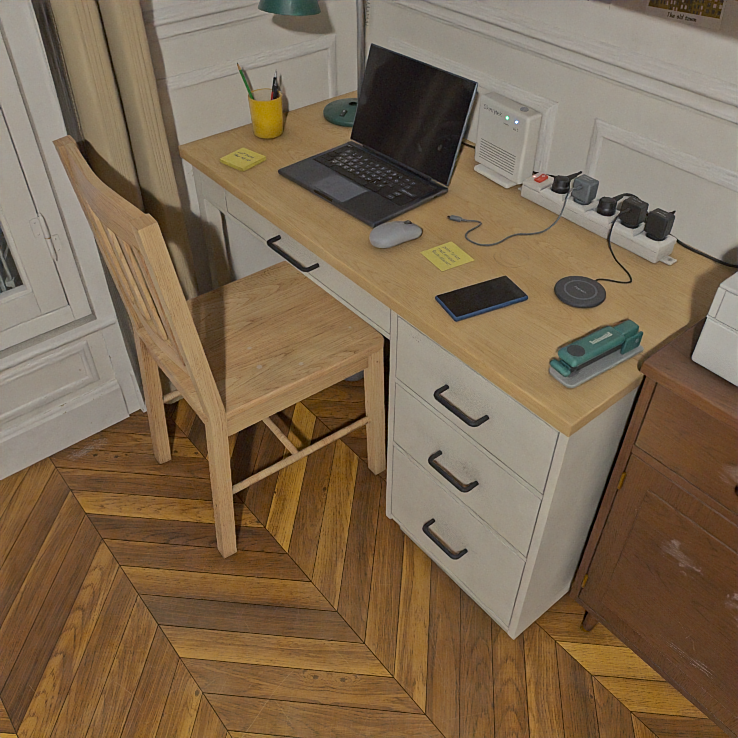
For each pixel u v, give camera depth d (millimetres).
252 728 1465
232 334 1675
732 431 1035
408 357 1380
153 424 1882
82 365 1932
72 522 1836
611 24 1392
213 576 1722
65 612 1653
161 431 1912
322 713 1488
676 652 1341
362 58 1817
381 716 1484
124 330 1856
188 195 1861
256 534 1810
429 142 1575
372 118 1676
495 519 1388
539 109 1596
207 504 1879
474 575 1554
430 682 1536
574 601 1676
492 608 1555
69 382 1934
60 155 1383
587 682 1537
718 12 1231
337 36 1906
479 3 1611
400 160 1643
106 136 1505
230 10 1669
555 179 1501
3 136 1536
